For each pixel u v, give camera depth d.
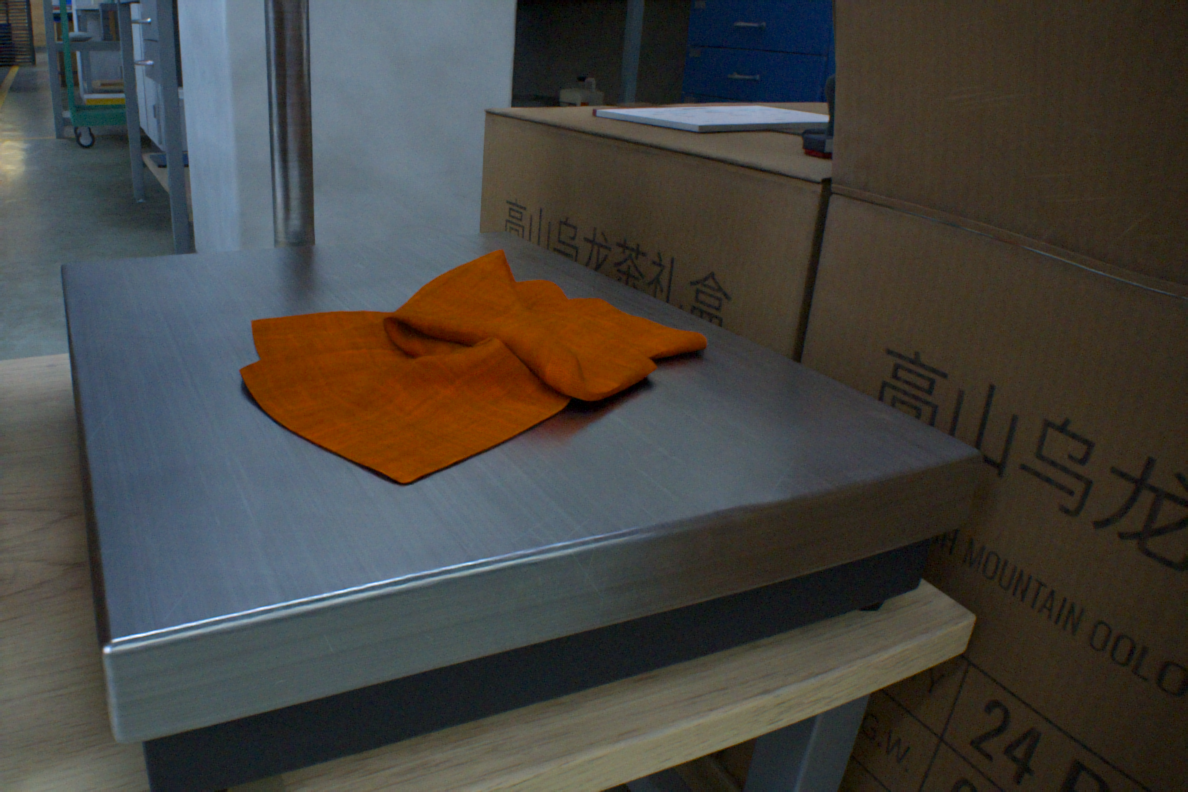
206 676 0.292
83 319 0.574
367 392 0.449
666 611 0.378
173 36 2.245
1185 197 0.334
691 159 0.651
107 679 0.281
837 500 0.378
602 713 0.383
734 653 0.421
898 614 0.447
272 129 0.762
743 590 0.377
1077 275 0.390
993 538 0.453
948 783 0.485
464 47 1.643
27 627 0.431
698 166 0.644
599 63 4.300
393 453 0.398
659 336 0.536
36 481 0.567
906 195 0.483
